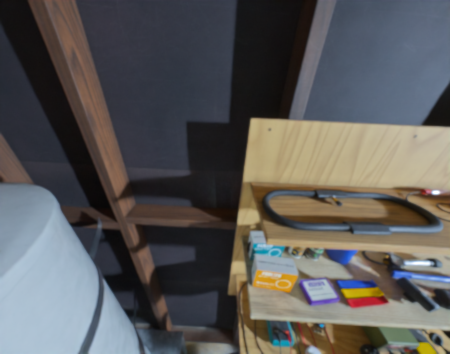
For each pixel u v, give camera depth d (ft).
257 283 1.421
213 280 3.209
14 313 0.648
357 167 1.465
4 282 0.610
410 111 1.530
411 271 1.651
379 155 1.400
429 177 1.492
